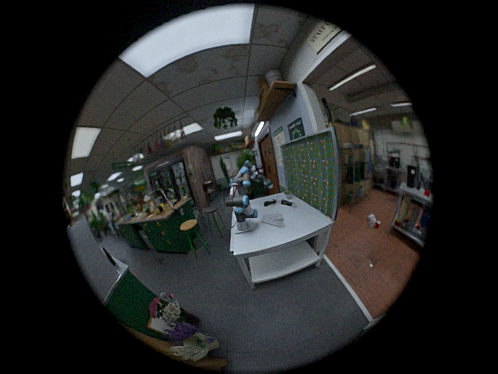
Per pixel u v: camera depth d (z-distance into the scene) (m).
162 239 1.480
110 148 0.857
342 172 1.883
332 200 0.786
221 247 1.789
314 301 0.532
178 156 3.490
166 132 1.966
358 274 0.506
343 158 1.798
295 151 1.246
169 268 1.222
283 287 0.853
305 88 0.636
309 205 1.158
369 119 1.531
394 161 1.001
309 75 0.480
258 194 4.343
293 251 1.145
